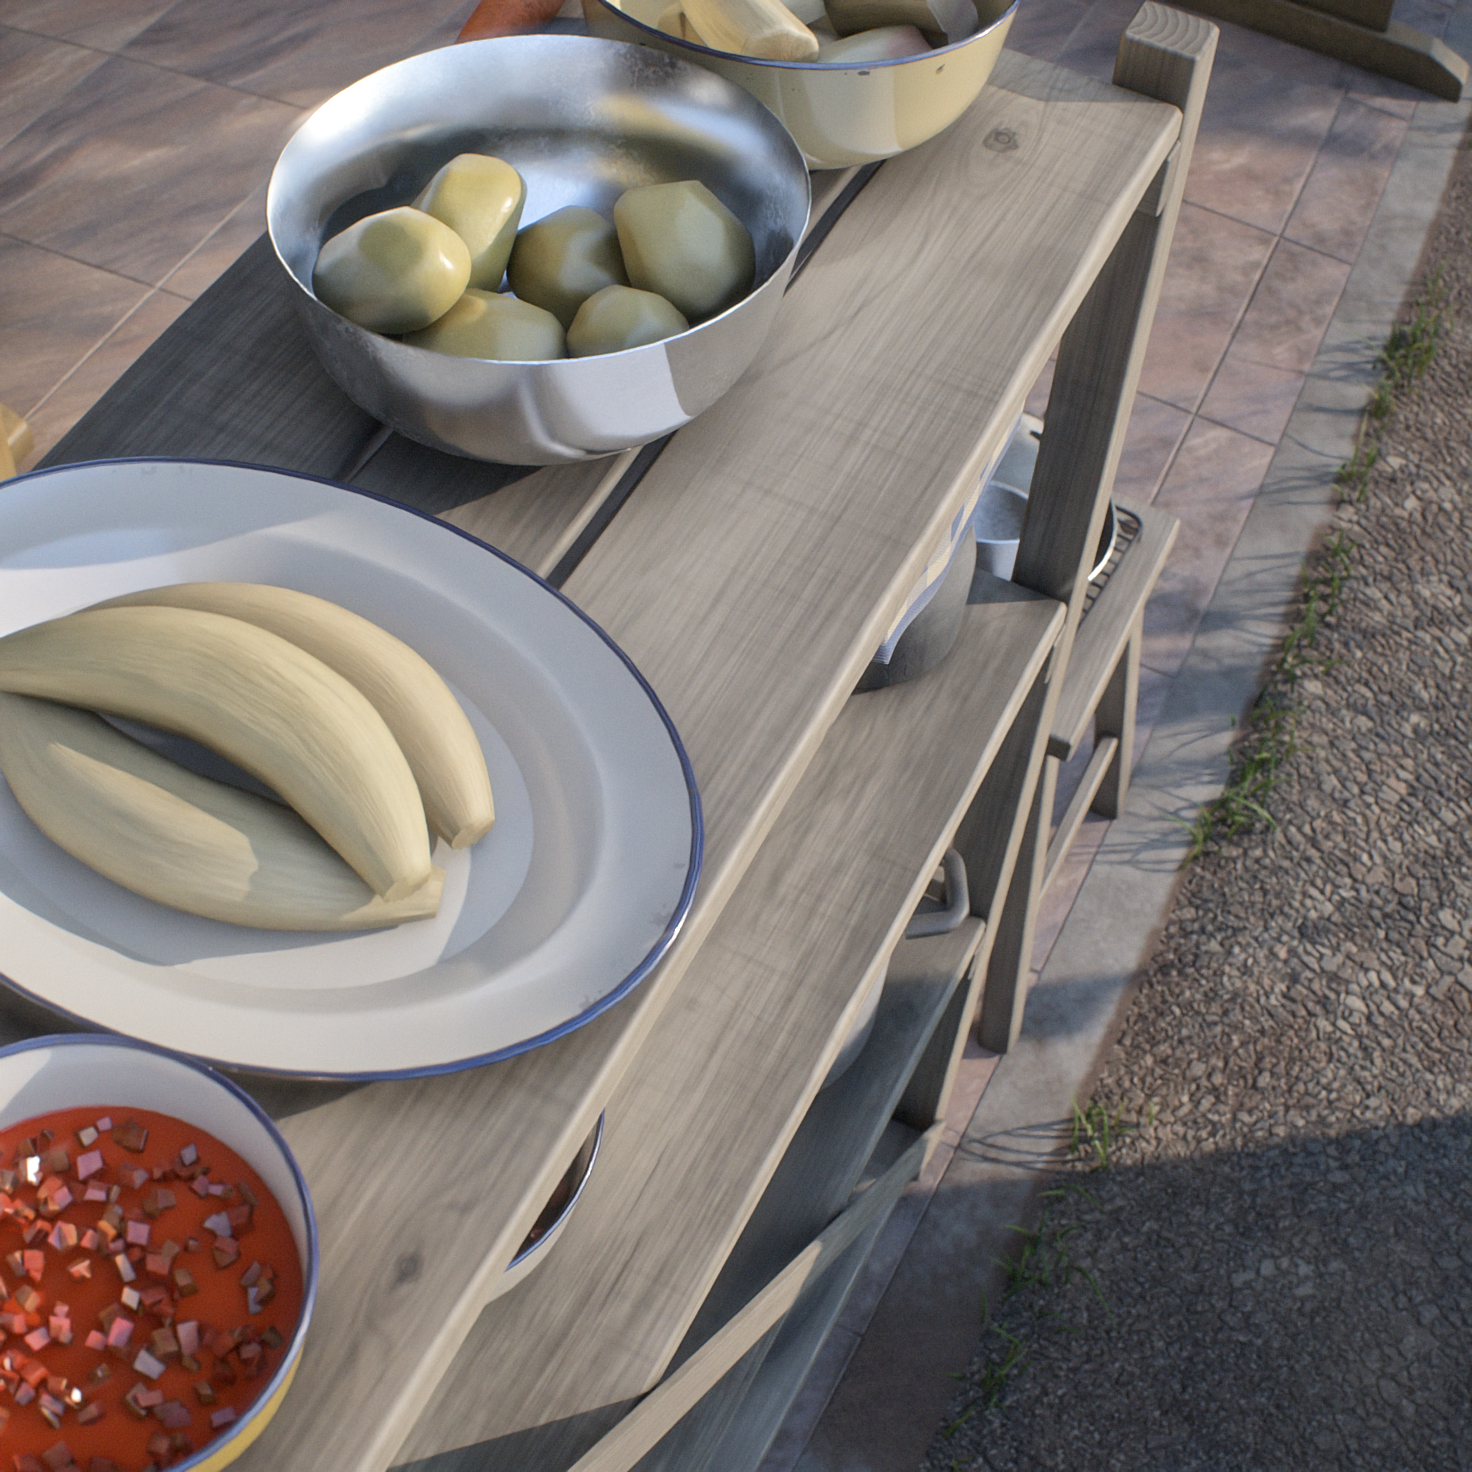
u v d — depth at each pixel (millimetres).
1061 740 1780
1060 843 2088
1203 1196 2027
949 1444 1861
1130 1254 1986
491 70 892
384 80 869
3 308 2748
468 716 778
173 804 700
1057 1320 1942
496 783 760
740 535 843
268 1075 655
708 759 774
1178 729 2386
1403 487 2656
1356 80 3255
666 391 792
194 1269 606
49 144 2985
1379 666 2463
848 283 943
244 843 695
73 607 801
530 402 774
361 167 883
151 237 2847
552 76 898
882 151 944
